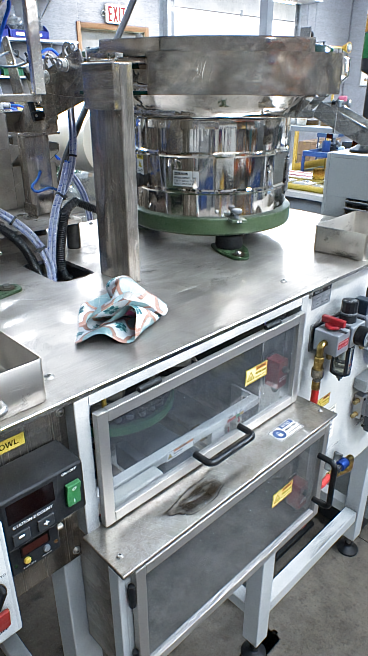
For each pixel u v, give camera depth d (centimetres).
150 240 127.3
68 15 560.3
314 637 152.5
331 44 900.2
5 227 106.4
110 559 69.7
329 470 133.1
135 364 71.2
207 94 87.8
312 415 99.9
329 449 133.8
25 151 114.4
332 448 135.1
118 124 87.3
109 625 78.3
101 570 74.0
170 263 111.1
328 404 124.6
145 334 79.7
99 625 81.5
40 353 74.1
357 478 165.9
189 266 109.2
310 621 157.0
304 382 112.1
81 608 82.6
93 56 92.1
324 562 176.3
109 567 69.4
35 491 59.3
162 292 95.7
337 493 178.2
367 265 110.7
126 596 71.0
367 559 177.4
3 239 128.3
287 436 93.9
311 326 106.0
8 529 58.3
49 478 60.4
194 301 91.7
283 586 145.3
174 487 82.1
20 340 77.8
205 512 77.3
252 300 92.1
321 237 116.8
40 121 119.3
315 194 297.9
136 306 77.9
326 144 492.7
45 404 62.3
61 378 67.8
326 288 105.9
